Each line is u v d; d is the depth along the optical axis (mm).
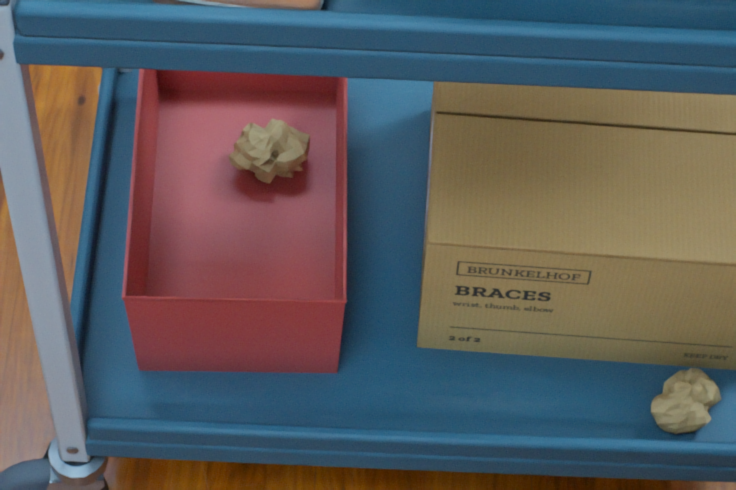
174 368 1608
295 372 1614
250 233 1686
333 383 1609
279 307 1525
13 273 1857
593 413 1600
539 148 1555
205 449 1577
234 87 1770
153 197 1704
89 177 1689
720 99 1588
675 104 1584
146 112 1657
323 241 1684
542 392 1610
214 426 1557
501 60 1167
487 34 1148
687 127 1571
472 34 1148
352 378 1612
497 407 1601
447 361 1624
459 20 1148
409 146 1746
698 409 1571
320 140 1744
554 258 1510
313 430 1557
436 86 1594
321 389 1606
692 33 1148
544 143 1558
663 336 1592
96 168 1694
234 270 1665
